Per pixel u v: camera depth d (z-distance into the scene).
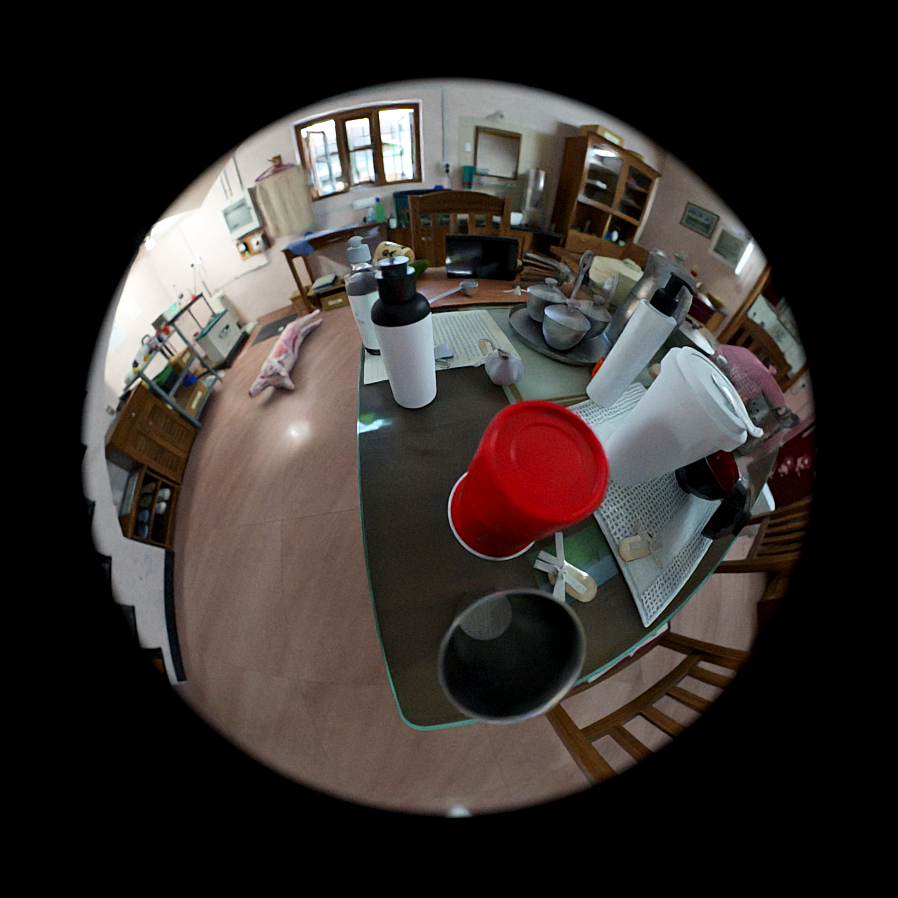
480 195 0.515
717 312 1.050
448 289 0.422
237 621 0.599
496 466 0.086
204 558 0.724
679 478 0.194
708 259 0.933
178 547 0.714
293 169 0.702
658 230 1.346
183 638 0.427
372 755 0.345
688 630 0.525
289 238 1.328
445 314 0.364
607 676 0.286
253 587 0.705
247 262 1.311
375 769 0.292
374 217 1.308
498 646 0.124
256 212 0.902
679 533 0.167
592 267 0.439
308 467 1.030
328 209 1.232
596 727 0.151
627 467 0.171
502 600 0.155
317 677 0.539
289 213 1.073
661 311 0.131
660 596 0.137
